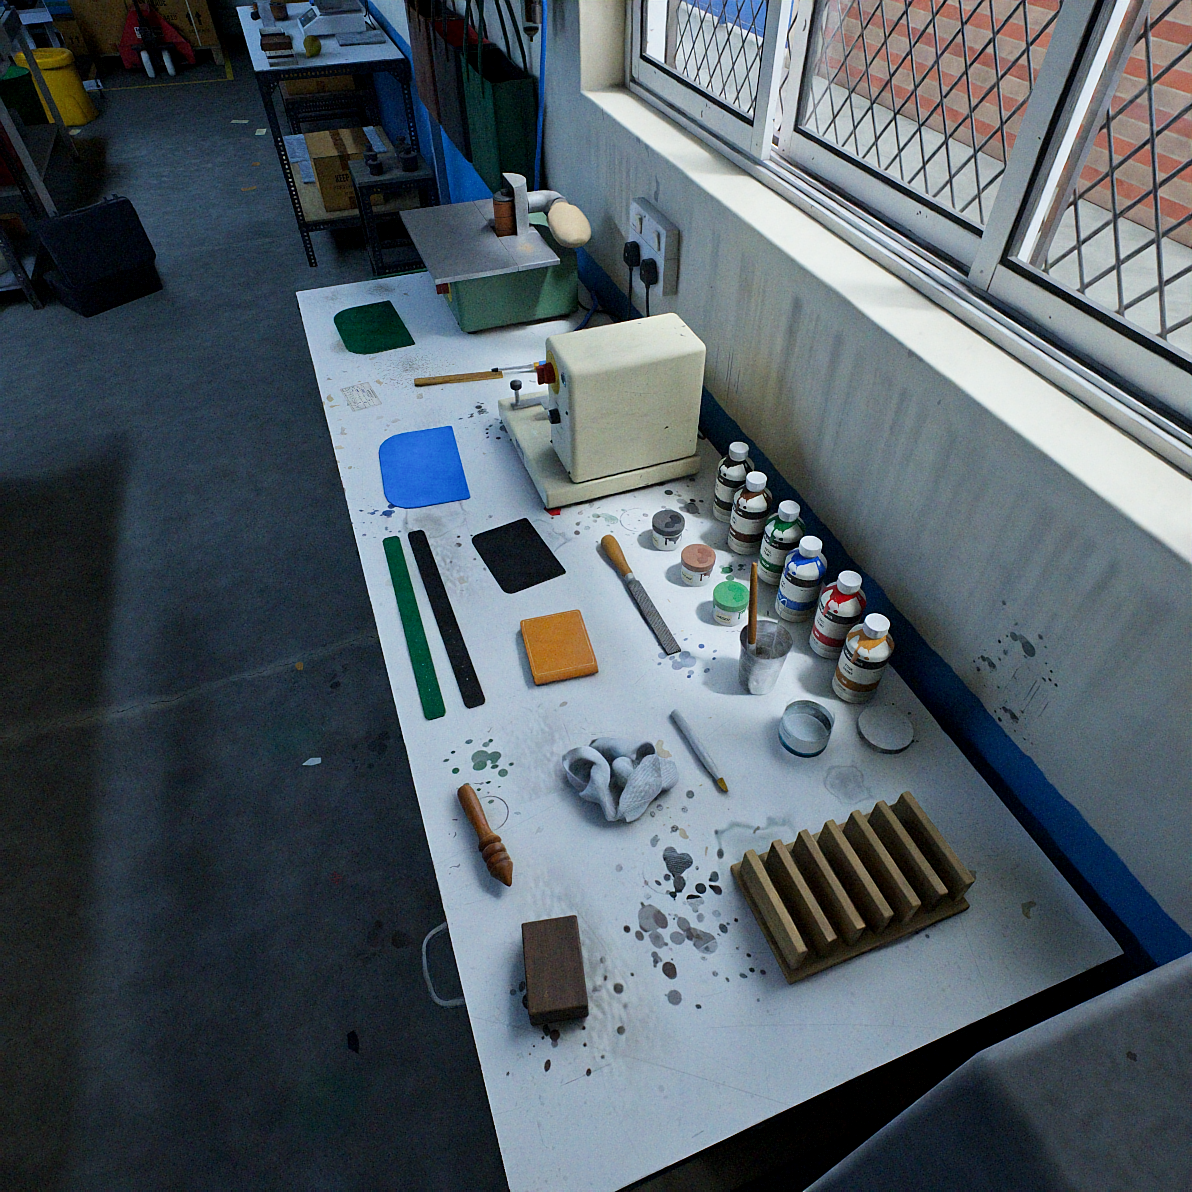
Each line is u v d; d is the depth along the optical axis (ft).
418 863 6.021
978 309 3.350
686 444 4.558
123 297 12.330
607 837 3.170
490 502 4.636
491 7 7.401
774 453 4.541
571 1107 2.534
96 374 10.960
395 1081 5.026
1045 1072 0.438
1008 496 2.962
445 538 4.420
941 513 3.335
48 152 15.116
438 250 5.752
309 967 5.506
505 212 5.837
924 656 3.706
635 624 3.963
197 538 8.605
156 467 9.490
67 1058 5.140
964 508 3.197
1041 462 2.778
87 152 17.273
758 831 3.184
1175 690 2.523
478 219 6.145
